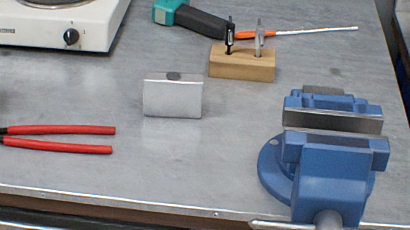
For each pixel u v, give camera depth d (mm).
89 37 1071
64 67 1064
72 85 1022
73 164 866
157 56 1105
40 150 886
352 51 1154
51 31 1072
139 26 1190
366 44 1179
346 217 726
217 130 943
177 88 929
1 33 1081
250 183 853
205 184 847
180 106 948
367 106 770
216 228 833
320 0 1322
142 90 1019
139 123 948
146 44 1137
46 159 871
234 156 897
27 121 939
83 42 1075
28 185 827
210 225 830
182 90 931
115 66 1073
